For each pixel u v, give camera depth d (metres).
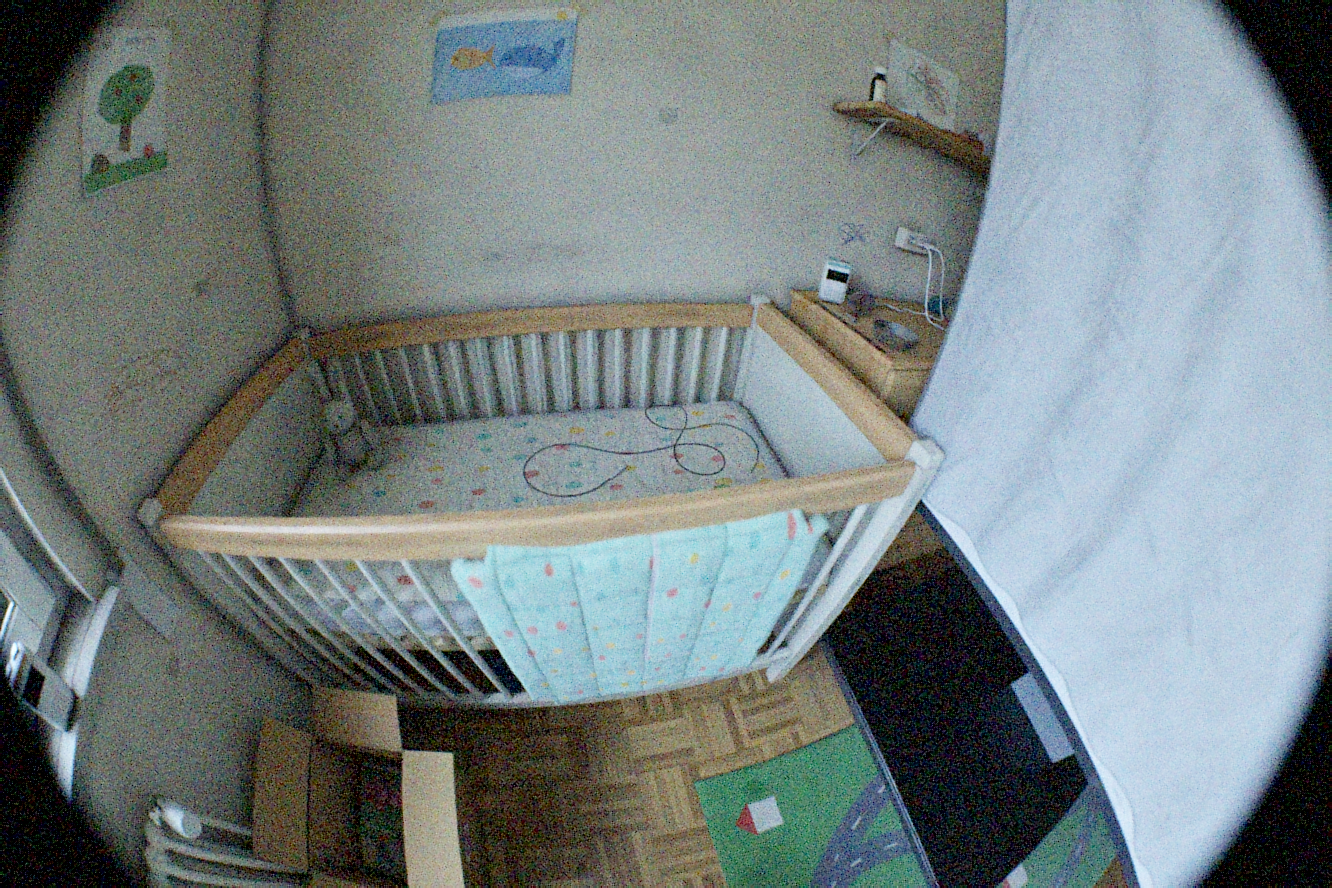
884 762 0.617
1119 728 0.159
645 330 0.968
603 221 0.823
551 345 0.977
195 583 0.322
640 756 0.818
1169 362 0.177
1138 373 0.217
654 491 0.806
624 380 1.086
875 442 0.604
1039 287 0.328
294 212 0.581
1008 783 0.479
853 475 0.484
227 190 0.386
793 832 0.631
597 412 1.011
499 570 0.397
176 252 0.293
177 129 0.181
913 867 0.473
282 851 0.175
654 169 0.774
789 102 0.715
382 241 0.707
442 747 0.744
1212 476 0.125
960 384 0.484
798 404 0.852
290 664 0.506
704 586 0.510
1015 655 0.781
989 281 0.407
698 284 0.966
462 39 0.489
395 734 0.476
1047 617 0.318
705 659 0.711
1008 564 0.400
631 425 0.973
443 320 0.821
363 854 0.332
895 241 0.984
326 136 0.512
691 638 0.619
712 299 0.999
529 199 0.754
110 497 0.173
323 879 0.186
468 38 0.492
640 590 0.485
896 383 0.706
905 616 0.943
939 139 0.675
